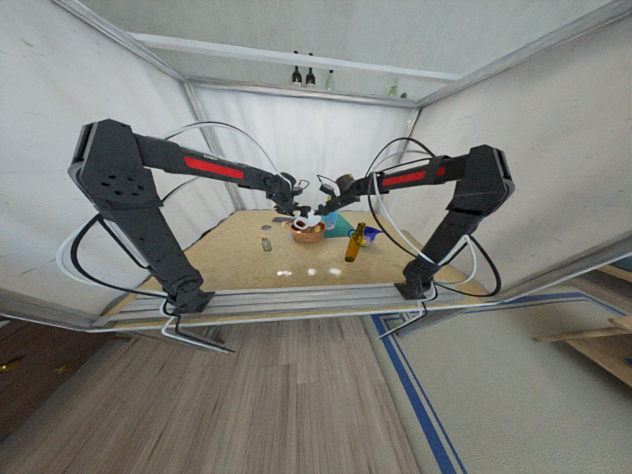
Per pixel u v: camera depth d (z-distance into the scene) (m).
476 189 0.215
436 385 0.706
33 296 0.259
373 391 0.681
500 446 0.559
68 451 0.511
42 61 0.297
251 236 0.762
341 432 0.574
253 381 0.692
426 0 0.883
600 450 0.561
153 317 0.336
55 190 0.314
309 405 0.633
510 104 0.444
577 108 0.330
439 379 0.726
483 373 0.756
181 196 0.638
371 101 0.716
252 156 0.889
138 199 0.190
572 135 0.340
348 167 0.979
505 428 0.598
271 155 0.894
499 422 0.612
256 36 0.911
